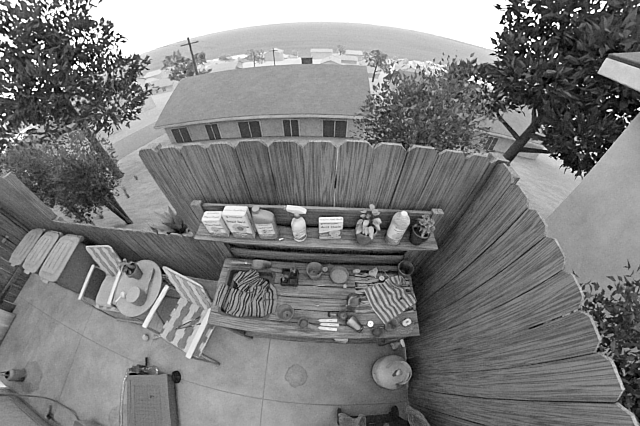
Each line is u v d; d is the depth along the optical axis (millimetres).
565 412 291
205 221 1001
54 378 1129
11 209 1428
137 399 1239
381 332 1128
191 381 1518
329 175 967
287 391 1552
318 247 1083
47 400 951
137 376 1319
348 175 959
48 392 1008
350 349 1815
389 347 1811
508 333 653
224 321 1204
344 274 1437
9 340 1179
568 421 270
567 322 396
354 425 933
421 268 1662
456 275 1146
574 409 270
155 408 1170
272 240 1102
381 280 1389
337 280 1408
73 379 1202
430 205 1085
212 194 1096
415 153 838
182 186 1050
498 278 782
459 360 945
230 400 1453
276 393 1535
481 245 935
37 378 1050
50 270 1206
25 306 1555
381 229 1200
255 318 1227
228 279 1397
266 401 1480
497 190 826
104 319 1757
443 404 959
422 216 988
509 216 745
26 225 1791
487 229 895
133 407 1122
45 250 1357
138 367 1373
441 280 1316
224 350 1761
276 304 1293
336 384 1601
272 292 1315
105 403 1159
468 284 1012
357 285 1386
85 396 1134
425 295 1531
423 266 1627
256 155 888
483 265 905
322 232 1063
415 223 1052
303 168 957
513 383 538
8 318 1298
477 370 776
